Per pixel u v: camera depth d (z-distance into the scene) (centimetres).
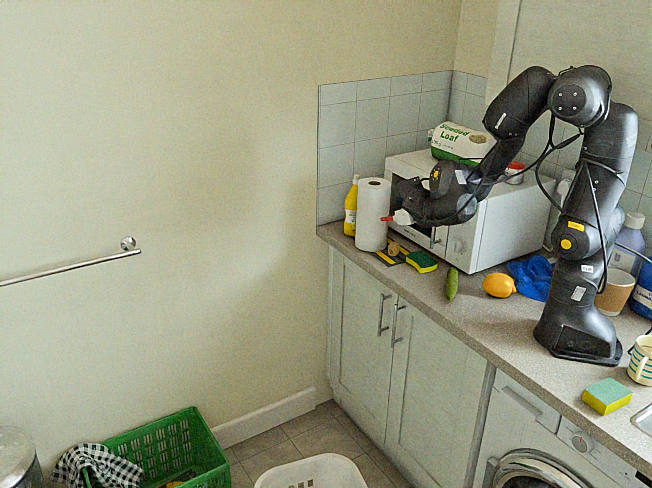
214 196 185.6
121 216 171.1
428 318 175.3
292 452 231.8
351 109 200.8
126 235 174.4
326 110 195.3
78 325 177.5
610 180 128.0
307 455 230.6
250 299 211.0
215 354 212.3
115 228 171.5
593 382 138.9
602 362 144.4
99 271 174.2
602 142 125.6
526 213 184.8
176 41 159.6
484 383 161.7
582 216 130.4
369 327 207.5
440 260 192.0
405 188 162.9
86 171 160.2
